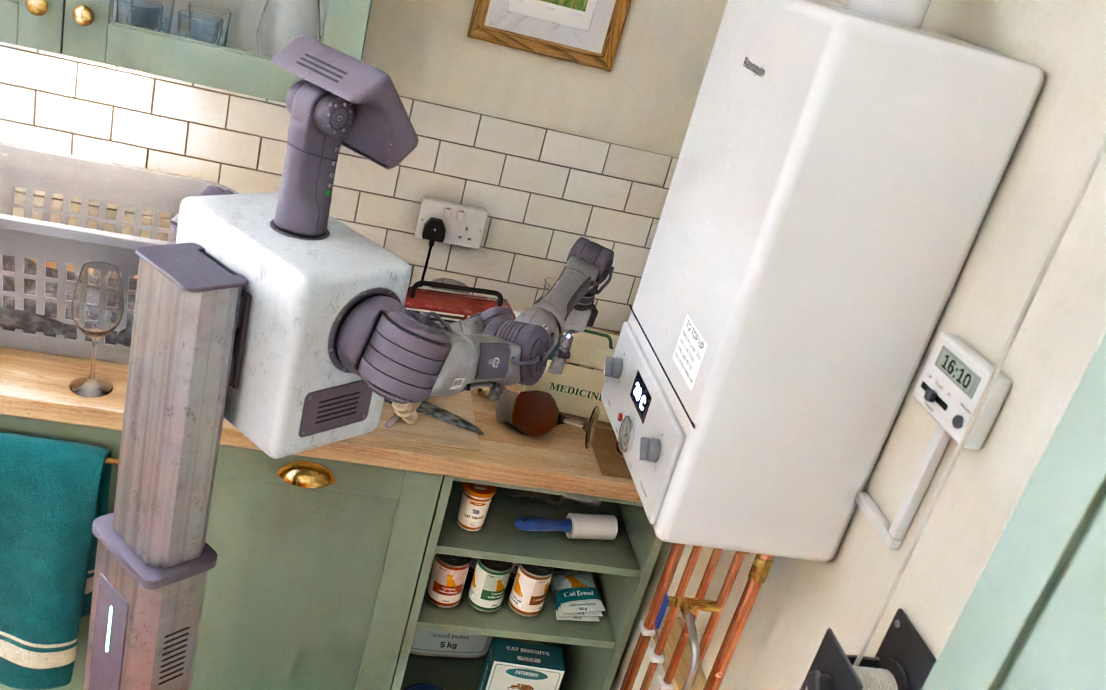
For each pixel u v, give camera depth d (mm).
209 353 1291
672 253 1519
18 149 1983
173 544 1391
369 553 1969
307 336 1294
